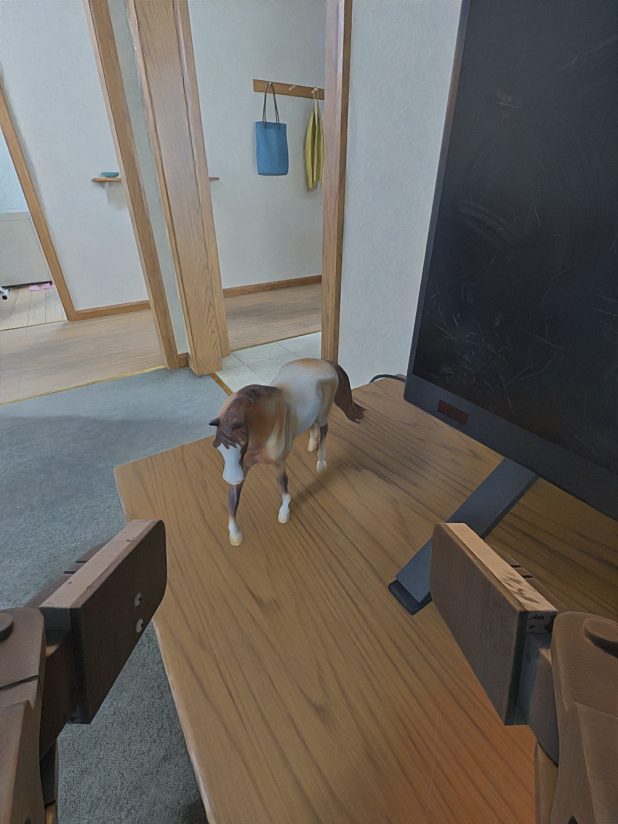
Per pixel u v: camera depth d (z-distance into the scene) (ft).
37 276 12.358
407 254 1.715
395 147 1.593
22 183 7.261
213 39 7.849
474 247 0.807
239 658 0.747
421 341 1.019
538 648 0.179
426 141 1.461
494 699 0.208
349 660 0.742
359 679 0.712
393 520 1.060
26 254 11.933
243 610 0.835
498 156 0.707
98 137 7.586
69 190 7.727
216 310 6.270
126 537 0.262
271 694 0.692
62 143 7.326
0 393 5.657
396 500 1.128
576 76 0.570
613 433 0.679
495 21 0.640
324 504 1.117
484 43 0.666
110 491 3.759
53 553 3.107
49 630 0.185
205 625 0.806
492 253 0.776
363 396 1.698
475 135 0.732
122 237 8.647
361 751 0.617
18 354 7.053
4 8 6.100
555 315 0.707
